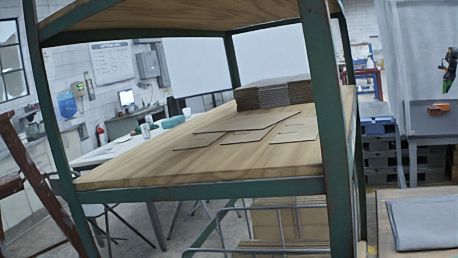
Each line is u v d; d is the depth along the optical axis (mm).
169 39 4407
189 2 791
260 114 1073
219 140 827
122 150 2382
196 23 1188
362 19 15492
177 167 664
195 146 800
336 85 466
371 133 2695
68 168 741
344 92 1313
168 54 4501
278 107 1180
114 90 5623
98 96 5242
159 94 6966
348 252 562
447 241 415
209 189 604
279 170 555
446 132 1465
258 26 1588
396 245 453
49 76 4211
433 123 1658
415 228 471
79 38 754
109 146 2706
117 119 5278
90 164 2302
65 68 4502
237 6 988
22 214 3255
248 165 589
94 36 806
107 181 681
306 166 538
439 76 2260
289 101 1193
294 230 1631
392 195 606
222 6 942
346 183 518
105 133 5424
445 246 412
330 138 499
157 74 6634
